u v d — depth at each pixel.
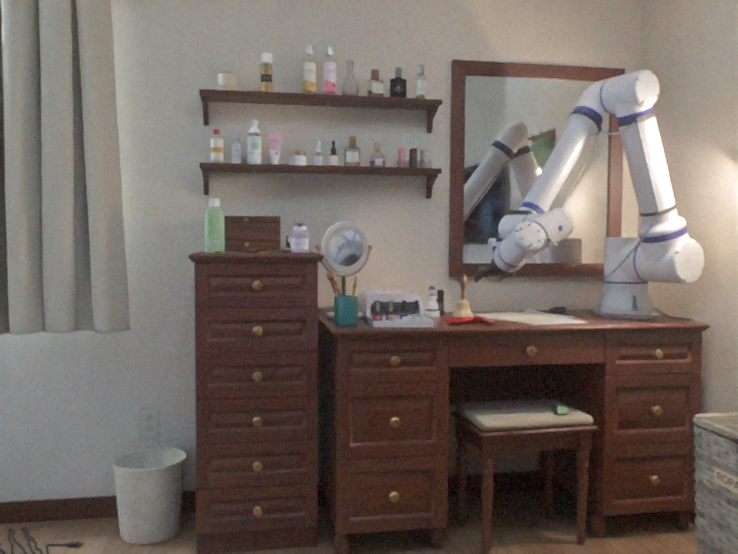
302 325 2.240
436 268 2.720
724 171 2.342
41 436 2.488
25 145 2.242
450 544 2.323
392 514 2.223
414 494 2.226
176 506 2.369
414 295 2.441
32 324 2.263
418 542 2.337
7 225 2.218
